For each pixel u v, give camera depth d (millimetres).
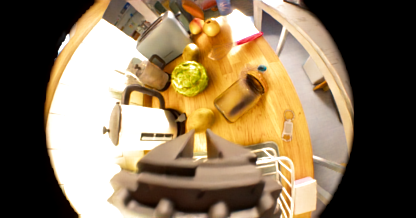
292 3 143
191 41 367
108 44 252
